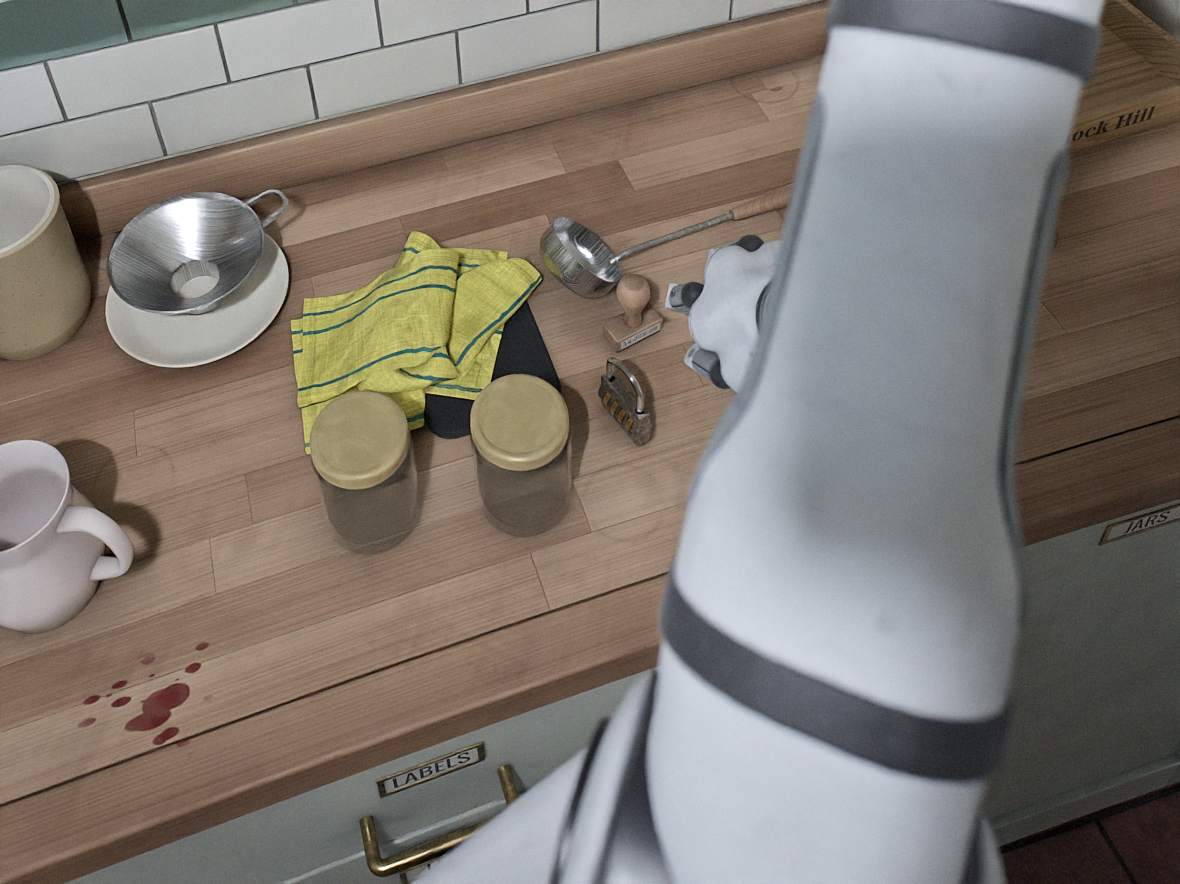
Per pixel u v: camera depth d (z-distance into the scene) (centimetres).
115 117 119.0
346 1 118.6
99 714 91.5
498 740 97.1
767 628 33.6
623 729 38.8
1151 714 142.1
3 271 107.1
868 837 32.9
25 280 108.8
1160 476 101.2
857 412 34.6
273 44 119.2
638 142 132.0
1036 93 34.9
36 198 115.7
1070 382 107.9
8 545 99.9
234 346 113.0
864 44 36.6
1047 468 102.0
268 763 88.3
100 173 123.4
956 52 35.2
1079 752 143.2
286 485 103.9
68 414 110.4
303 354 113.2
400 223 125.0
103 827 86.1
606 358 111.6
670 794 35.6
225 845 93.5
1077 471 101.8
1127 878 158.0
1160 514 106.7
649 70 134.6
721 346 83.1
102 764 89.0
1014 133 34.8
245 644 94.5
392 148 130.4
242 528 101.3
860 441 34.4
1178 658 133.2
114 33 113.2
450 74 128.1
